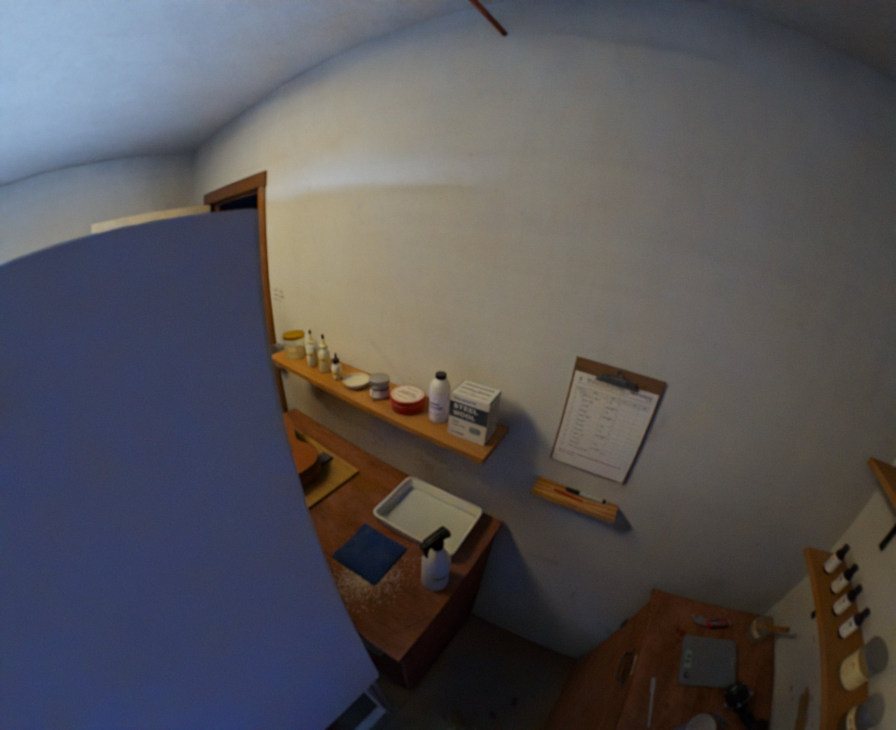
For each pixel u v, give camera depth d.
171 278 0.122
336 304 1.174
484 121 0.665
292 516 0.237
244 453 0.187
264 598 0.220
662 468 0.709
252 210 0.149
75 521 0.084
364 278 1.052
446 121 0.714
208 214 0.128
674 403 0.651
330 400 1.412
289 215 1.174
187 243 0.124
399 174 0.846
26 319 0.059
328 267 1.135
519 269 0.765
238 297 0.160
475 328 0.888
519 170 0.673
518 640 1.296
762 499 0.551
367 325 1.117
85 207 1.094
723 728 0.254
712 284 0.527
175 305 0.128
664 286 0.591
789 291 0.421
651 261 0.589
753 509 0.571
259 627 0.217
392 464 1.314
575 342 0.748
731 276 0.496
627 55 0.426
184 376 0.142
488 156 0.698
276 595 0.233
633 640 0.686
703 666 0.454
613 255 0.632
